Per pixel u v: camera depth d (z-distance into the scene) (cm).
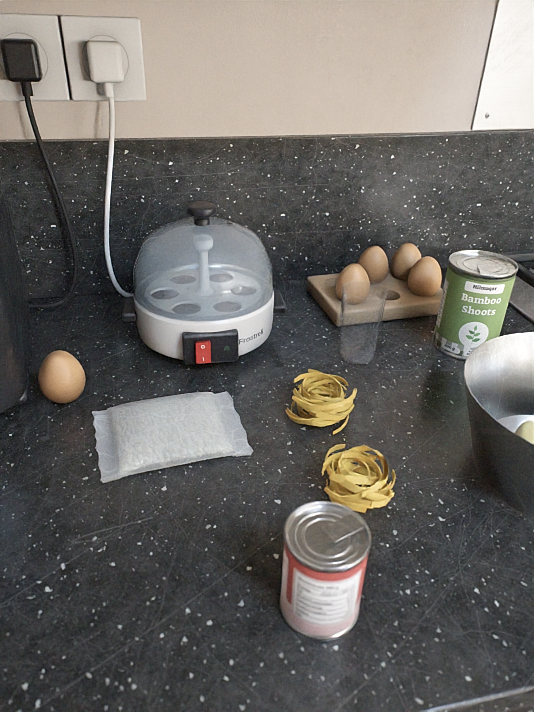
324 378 58.7
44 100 66.4
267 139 74.5
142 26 66.3
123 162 71.8
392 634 38.4
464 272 63.2
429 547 44.6
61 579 41.3
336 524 37.3
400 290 78.6
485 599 40.9
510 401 57.8
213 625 38.6
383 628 38.7
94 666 36.1
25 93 63.9
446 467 52.2
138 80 67.5
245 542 44.4
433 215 85.8
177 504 47.5
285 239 82.2
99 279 78.8
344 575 34.8
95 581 41.2
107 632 38.0
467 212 86.9
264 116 74.4
